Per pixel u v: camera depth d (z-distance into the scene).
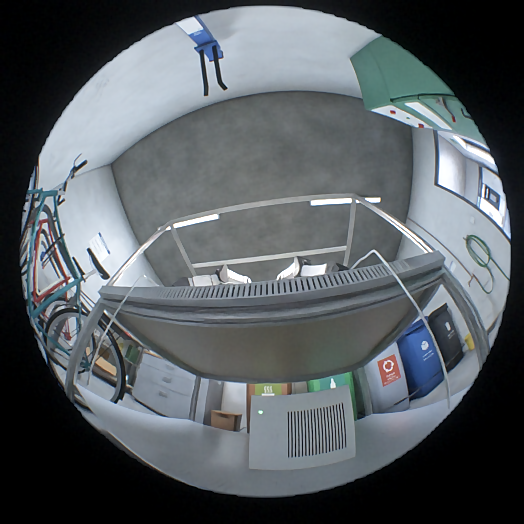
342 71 0.547
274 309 0.329
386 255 2.520
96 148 0.681
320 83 0.892
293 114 1.363
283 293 0.299
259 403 0.320
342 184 1.855
